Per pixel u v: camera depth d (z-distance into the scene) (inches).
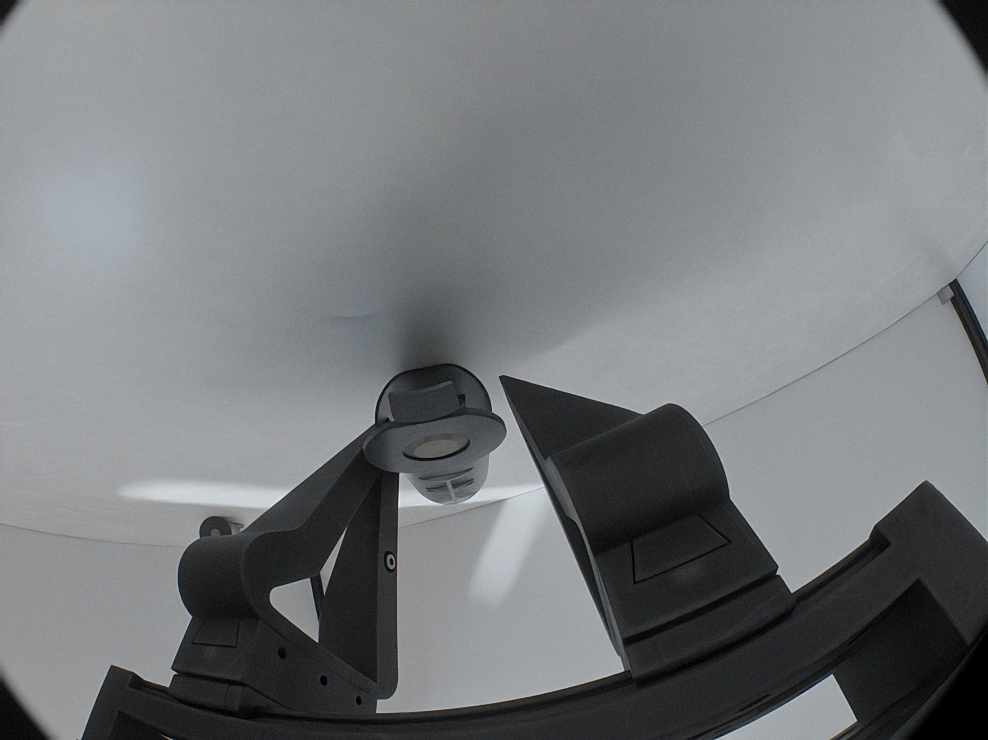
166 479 6.68
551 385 6.38
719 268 4.21
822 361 13.74
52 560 13.18
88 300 2.19
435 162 2.26
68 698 8.33
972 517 7.54
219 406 4.36
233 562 2.00
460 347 4.49
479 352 4.71
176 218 1.99
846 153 2.59
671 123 2.26
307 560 2.55
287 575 2.29
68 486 6.07
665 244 3.56
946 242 5.46
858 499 12.44
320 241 2.59
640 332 5.34
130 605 16.67
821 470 14.06
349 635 2.96
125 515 9.80
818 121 2.24
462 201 2.60
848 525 12.39
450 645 22.40
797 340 8.60
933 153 2.49
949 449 9.61
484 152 2.27
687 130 2.32
